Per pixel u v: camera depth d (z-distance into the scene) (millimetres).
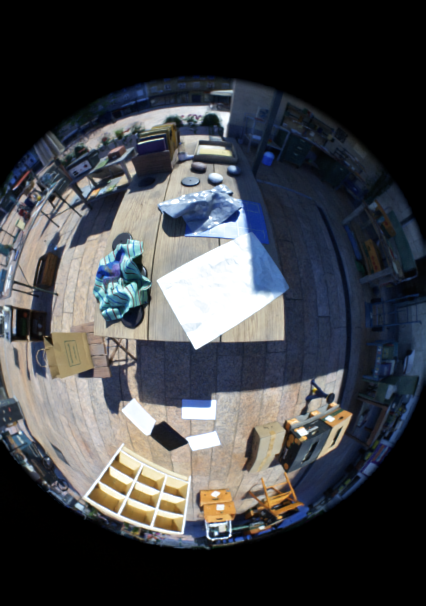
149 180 485
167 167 471
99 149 1076
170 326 422
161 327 422
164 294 431
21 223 462
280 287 436
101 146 1024
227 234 453
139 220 463
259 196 484
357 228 1138
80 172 708
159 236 454
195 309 426
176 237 453
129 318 415
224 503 652
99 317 423
